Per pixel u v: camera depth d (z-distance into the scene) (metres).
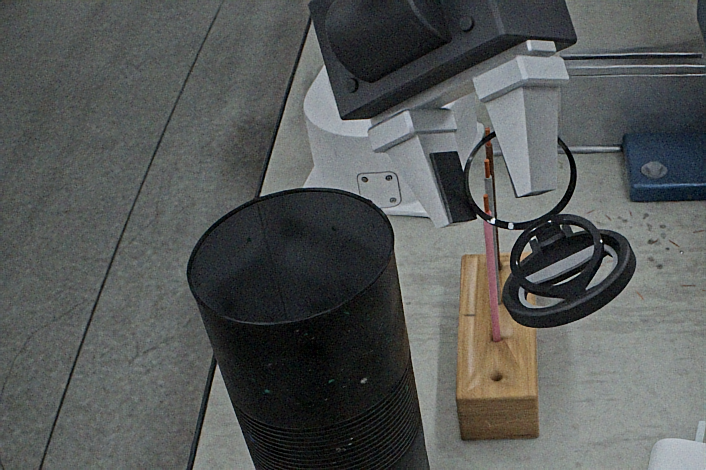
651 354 0.732
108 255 2.208
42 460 1.854
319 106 0.802
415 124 0.431
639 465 0.673
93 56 2.793
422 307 0.765
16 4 3.098
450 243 0.808
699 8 0.967
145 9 2.959
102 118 2.567
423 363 0.731
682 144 0.854
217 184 2.346
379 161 0.791
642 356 0.731
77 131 2.538
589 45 0.992
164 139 2.480
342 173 0.807
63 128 2.553
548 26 0.403
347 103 0.431
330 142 0.788
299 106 0.940
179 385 1.958
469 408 0.662
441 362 0.731
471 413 0.665
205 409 0.715
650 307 0.760
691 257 0.793
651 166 0.825
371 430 0.551
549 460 0.677
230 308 0.556
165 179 2.372
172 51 2.767
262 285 0.570
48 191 2.377
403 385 0.558
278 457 0.555
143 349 2.021
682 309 0.758
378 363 0.524
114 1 3.020
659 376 0.719
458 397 0.656
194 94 2.606
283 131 0.915
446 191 0.439
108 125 2.543
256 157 2.405
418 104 0.431
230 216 0.525
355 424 0.540
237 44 2.762
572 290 0.417
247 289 0.563
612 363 0.727
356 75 0.412
